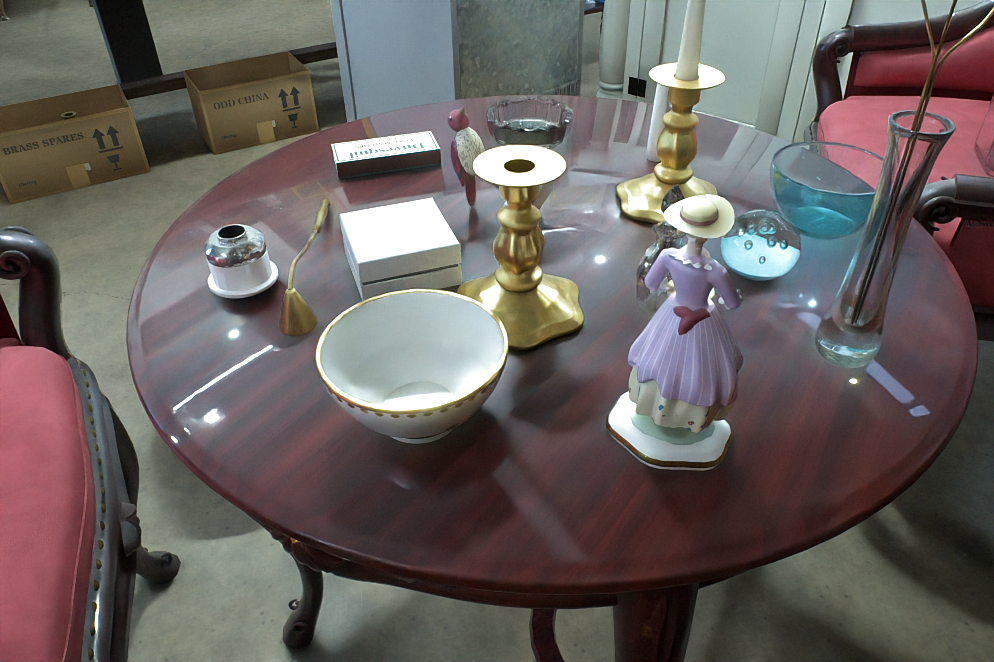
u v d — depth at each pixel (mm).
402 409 464
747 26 1908
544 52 1944
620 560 456
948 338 614
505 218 588
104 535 696
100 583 657
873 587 1122
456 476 508
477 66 1790
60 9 3674
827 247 725
